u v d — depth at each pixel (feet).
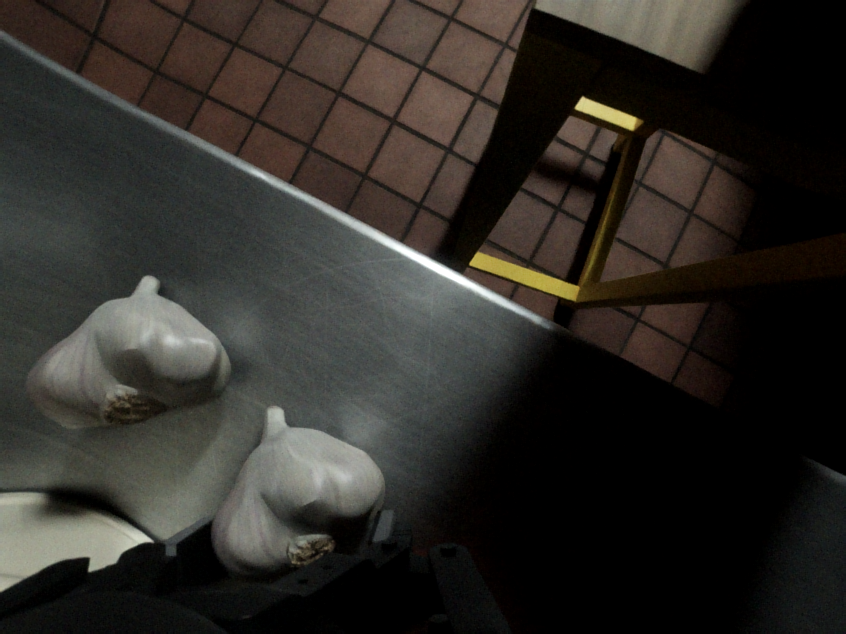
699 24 0.572
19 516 0.612
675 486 0.679
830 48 0.576
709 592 0.681
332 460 0.538
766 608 0.682
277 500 0.501
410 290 0.670
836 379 3.698
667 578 0.679
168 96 3.575
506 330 0.673
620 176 3.193
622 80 0.655
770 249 1.333
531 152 1.005
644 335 3.659
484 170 1.215
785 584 0.683
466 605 0.324
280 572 0.528
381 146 3.619
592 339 3.651
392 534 0.527
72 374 0.489
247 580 0.511
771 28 0.574
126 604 0.187
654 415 0.678
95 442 0.660
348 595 0.369
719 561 0.681
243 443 0.665
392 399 0.670
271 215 0.666
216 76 3.589
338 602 0.374
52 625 0.179
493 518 0.673
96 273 0.660
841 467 3.700
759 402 3.683
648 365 3.661
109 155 0.660
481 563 0.594
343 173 3.607
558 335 0.676
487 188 1.354
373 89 3.611
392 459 0.670
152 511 0.662
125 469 0.661
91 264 0.660
